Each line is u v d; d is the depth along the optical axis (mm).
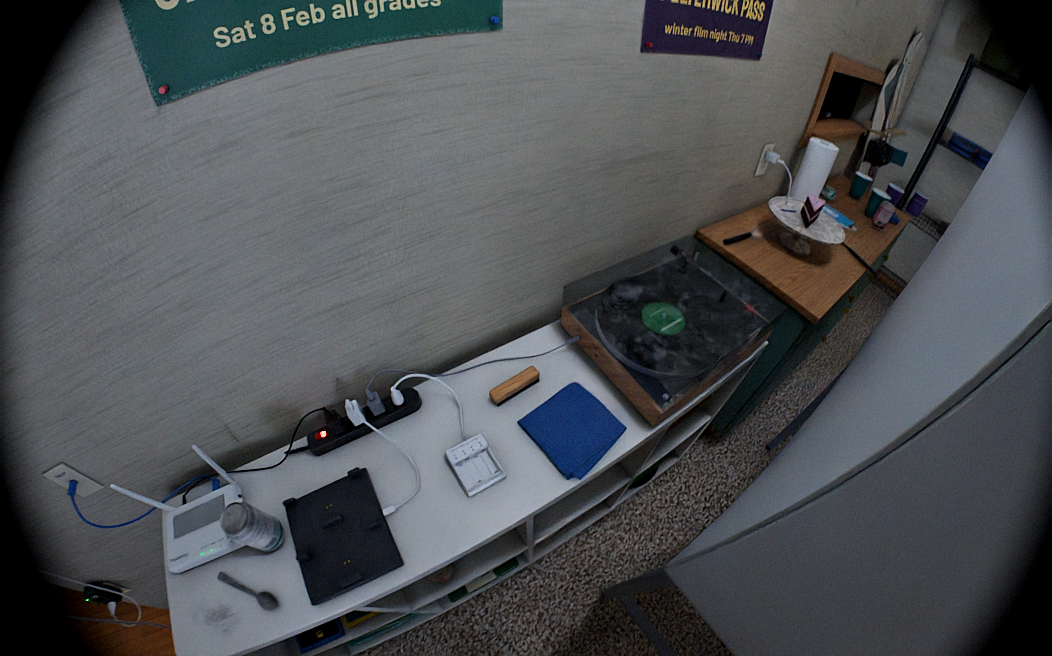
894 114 1446
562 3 433
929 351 208
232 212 388
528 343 856
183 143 300
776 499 316
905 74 1275
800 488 271
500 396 726
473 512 596
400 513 588
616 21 491
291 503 557
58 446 355
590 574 1140
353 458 654
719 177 950
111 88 211
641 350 720
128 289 344
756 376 1080
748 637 363
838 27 765
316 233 481
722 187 993
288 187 416
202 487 576
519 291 815
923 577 146
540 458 667
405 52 385
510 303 824
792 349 926
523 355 832
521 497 616
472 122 503
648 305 807
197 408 519
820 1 655
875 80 1108
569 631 1009
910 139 1683
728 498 1305
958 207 1563
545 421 708
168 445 516
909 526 154
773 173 1119
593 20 474
